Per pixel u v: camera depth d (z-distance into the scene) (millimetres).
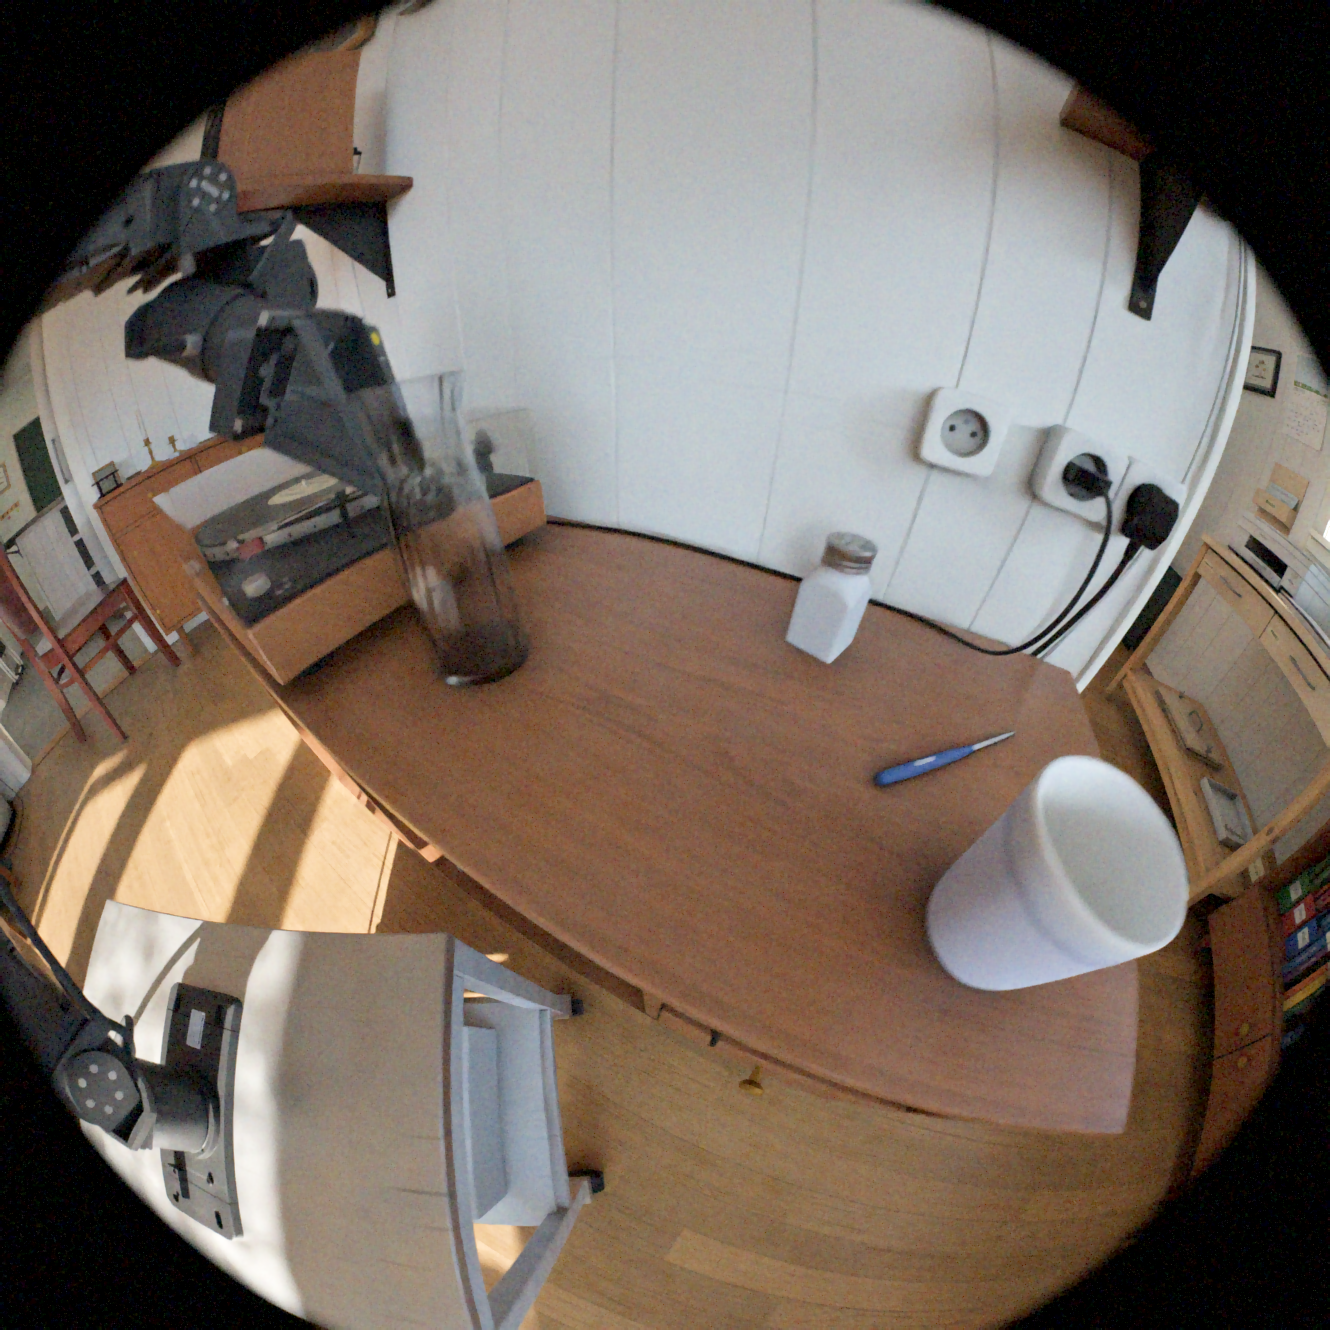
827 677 312
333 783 897
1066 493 244
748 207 245
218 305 108
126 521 816
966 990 150
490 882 191
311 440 167
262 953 199
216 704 1064
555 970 648
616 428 450
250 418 141
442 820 214
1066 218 130
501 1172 285
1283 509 499
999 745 262
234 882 669
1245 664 759
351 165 228
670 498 477
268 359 133
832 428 346
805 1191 381
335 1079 155
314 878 717
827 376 319
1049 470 243
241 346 114
